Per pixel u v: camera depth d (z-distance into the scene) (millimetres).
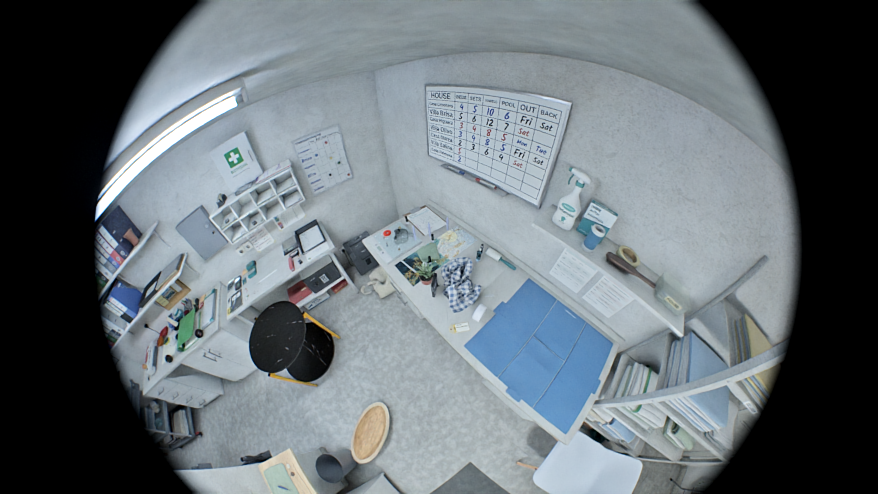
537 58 487
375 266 2306
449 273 1148
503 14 197
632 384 603
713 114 159
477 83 738
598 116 474
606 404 607
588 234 608
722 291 293
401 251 1280
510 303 1046
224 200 846
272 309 1195
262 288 1162
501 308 1026
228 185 833
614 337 833
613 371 888
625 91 350
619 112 409
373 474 868
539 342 884
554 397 685
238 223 1077
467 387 1441
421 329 1815
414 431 1170
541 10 151
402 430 1169
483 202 1196
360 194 1899
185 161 523
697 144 248
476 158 1020
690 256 398
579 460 644
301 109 1020
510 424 1195
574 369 765
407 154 1544
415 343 1716
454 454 1040
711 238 307
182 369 616
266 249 1397
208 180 734
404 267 1220
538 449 1009
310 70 522
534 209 933
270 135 962
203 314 836
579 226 685
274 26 105
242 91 243
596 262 593
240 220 947
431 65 831
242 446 678
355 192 1842
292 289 1631
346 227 1997
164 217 506
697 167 279
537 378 759
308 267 1622
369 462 940
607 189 594
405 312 1935
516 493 753
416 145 1382
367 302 1996
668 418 438
